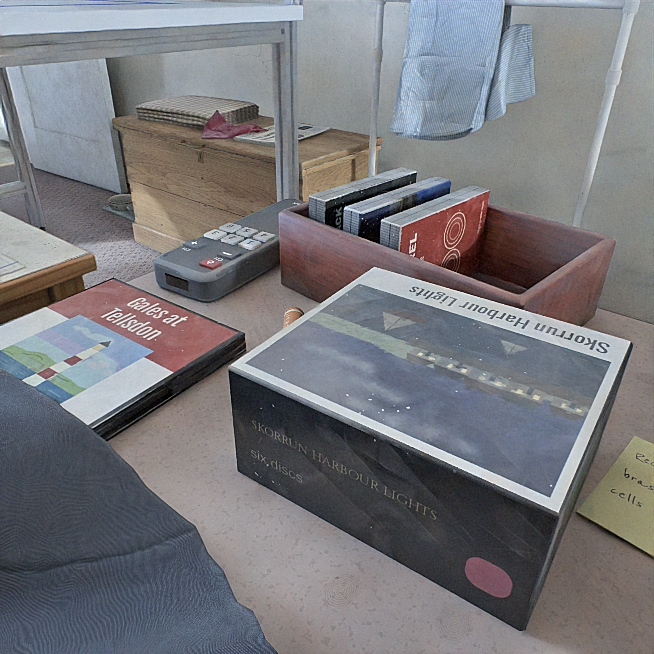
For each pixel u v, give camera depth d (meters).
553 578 0.231
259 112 2.280
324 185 1.748
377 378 0.240
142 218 2.273
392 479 0.216
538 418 0.219
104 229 2.475
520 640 0.209
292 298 0.434
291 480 0.255
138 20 0.962
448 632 0.211
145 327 0.369
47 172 3.202
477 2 1.365
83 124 2.832
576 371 0.246
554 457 0.201
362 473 0.224
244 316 0.410
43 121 3.029
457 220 0.407
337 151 1.724
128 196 2.747
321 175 1.720
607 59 1.462
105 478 0.262
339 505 0.242
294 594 0.224
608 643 0.208
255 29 1.178
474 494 0.195
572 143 1.594
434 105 1.524
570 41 1.498
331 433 0.225
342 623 0.214
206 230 2.041
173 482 0.273
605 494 0.268
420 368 0.247
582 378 0.242
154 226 2.242
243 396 0.249
